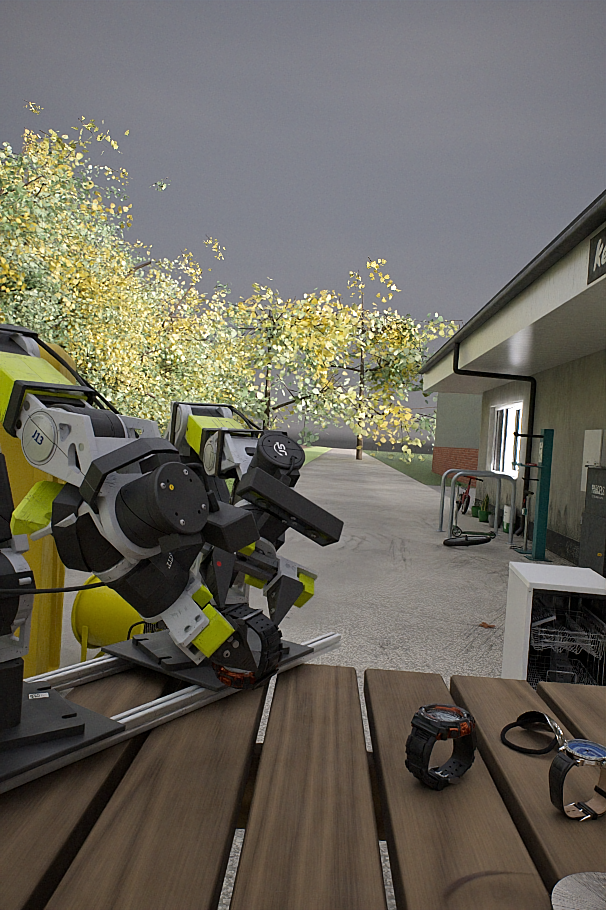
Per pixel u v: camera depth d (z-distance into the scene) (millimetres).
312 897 467
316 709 793
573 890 486
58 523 506
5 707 613
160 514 476
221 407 1008
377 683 892
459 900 474
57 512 505
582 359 6758
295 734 722
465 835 554
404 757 685
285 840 531
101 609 2809
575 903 472
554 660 2550
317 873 493
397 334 43737
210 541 568
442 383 10498
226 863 535
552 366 7639
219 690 775
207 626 512
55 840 512
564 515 6987
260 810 571
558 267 4582
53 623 2532
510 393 9627
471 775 657
